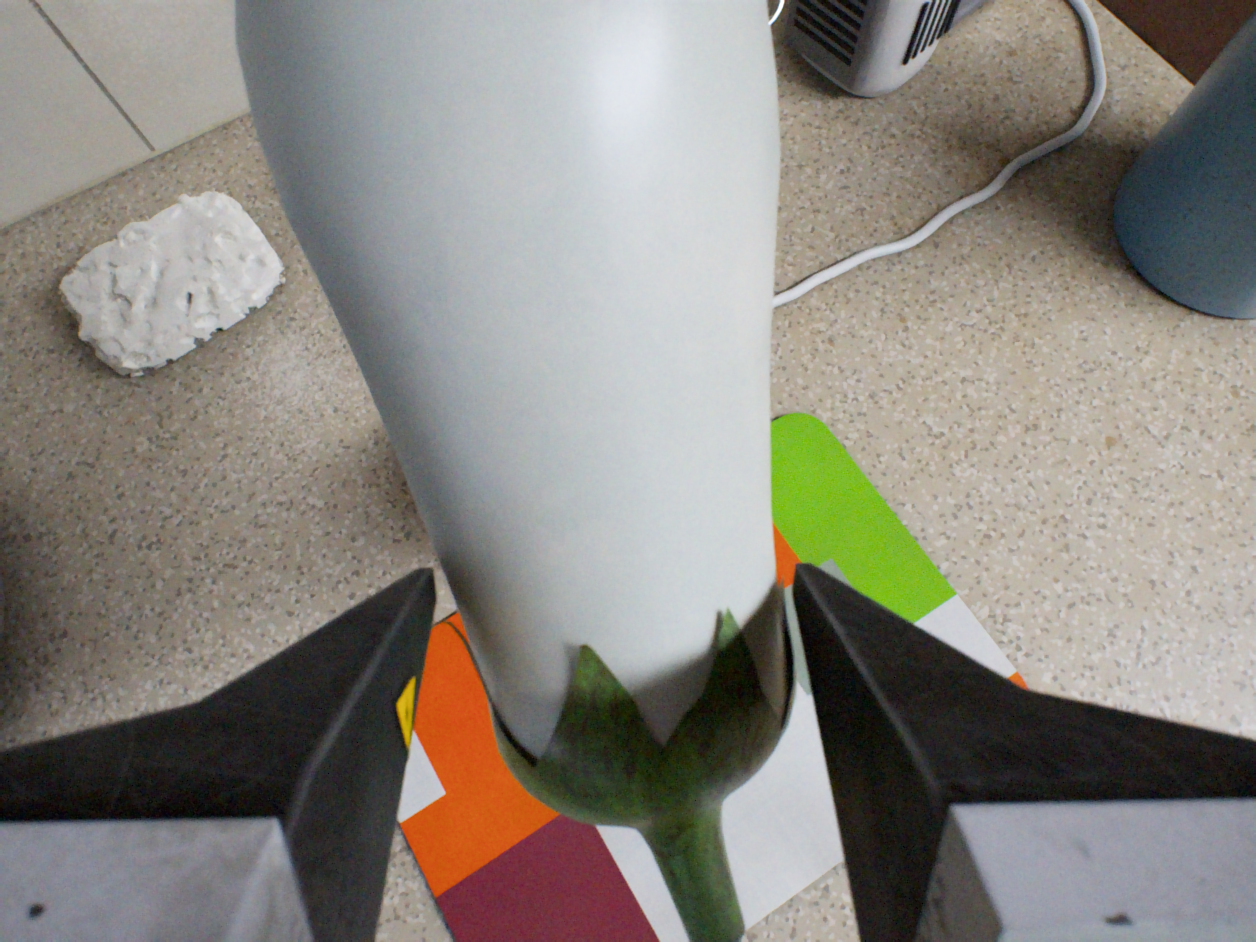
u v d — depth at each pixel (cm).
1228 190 38.6
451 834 36.4
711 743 11.6
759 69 10.9
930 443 42.7
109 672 39.6
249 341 45.7
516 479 10.8
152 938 6.2
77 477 43.2
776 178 11.9
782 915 35.4
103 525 42.2
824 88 50.9
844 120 50.0
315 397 44.4
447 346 10.3
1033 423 42.9
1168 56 52.0
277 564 41.3
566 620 11.3
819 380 44.0
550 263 9.8
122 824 7.0
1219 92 37.9
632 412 10.6
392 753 10.7
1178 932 6.4
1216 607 39.4
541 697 11.8
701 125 10.0
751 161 10.8
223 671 39.5
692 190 10.2
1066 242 46.6
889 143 49.3
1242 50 36.5
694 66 9.8
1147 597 39.6
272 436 43.7
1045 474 41.9
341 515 42.1
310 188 10.3
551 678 11.6
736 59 10.4
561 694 11.6
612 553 11.0
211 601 40.7
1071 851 6.9
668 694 11.4
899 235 47.1
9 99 43.7
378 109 9.4
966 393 43.6
